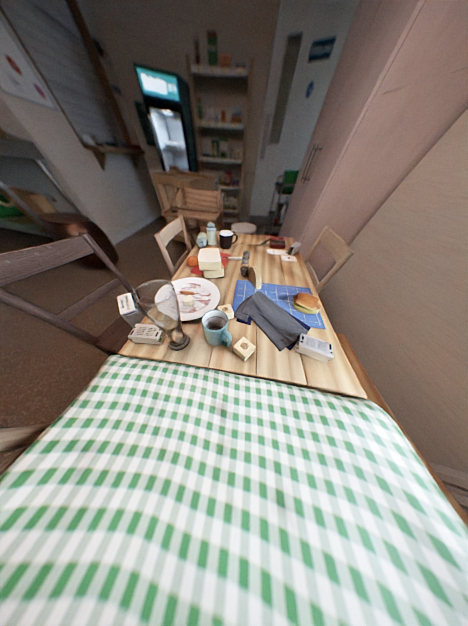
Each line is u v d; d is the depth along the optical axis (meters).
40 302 1.527
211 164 2.885
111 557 0.243
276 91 2.278
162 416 0.325
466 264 0.613
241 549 0.243
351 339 0.970
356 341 0.934
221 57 2.145
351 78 0.934
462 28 0.679
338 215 0.996
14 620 0.234
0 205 1.951
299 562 0.243
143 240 2.624
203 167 2.893
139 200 2.907
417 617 0.240
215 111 2.516
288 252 0.893
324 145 1.045
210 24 2.203
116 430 0.314
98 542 0.249
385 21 0.797
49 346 1.222
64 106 2.073
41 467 0.293
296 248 0.845
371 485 0.286
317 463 0.294
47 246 0.596
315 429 0.320
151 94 2.201
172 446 0.298
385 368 0.772
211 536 0.247
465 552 0.265
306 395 0.359
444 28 0.676
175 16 2.227
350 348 0.786
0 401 1.002
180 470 0.280
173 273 0.879
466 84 0.735
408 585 0.249
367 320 0.883
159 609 0.226
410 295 0.721
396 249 0.814
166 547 0.243
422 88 0.731
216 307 0.564
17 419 0.942
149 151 2.940
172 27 2.261
